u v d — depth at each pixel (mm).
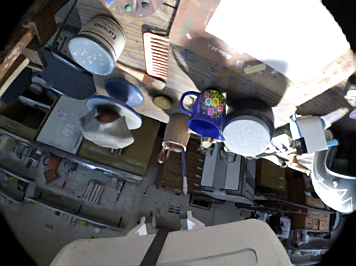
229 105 546
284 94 428
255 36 312
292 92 413
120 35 375
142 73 497
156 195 2470
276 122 562
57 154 1832
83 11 353
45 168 2166
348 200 382
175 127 629
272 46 320
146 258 114
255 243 128
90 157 1871
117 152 1974
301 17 252
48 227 1936
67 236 1972
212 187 1470
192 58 415
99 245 145
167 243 142
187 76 475
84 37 314
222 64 397
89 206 2177
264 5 257
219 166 1504
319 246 2906
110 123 486
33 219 1912
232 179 1403
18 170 2044
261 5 258
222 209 2665
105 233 2116
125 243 146
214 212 2602
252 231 142
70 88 1258
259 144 449
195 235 149
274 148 657
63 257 125
